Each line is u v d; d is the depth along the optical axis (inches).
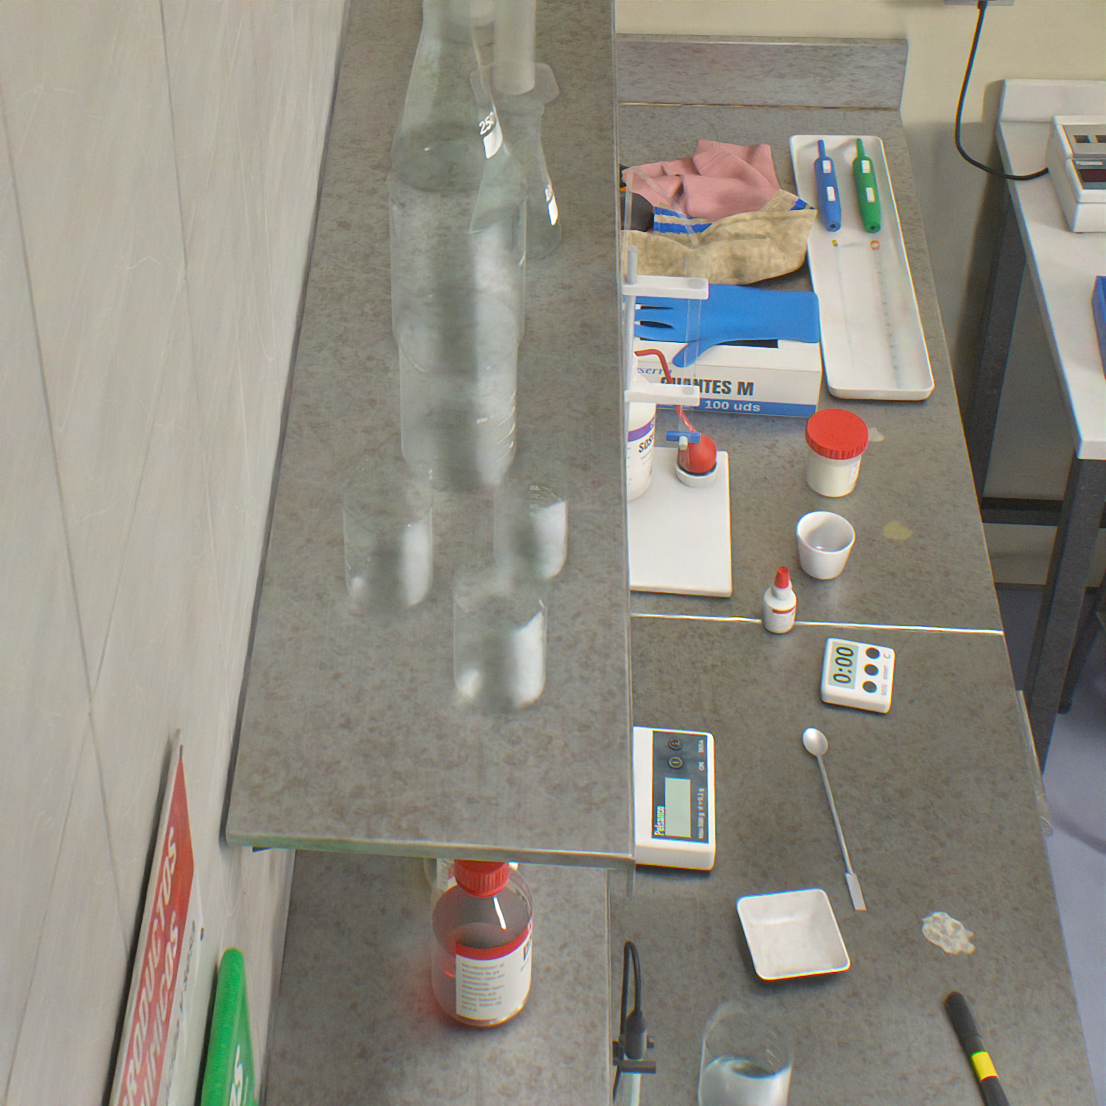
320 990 56.01
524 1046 54.51
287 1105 53.57
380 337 57.55
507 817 45.46
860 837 79.49
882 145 110.94
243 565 48.78
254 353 49.93
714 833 78.36
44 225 28.44
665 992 74.94
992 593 88.32
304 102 59.23
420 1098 53.55
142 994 35.76
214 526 44.23
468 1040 54.71
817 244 106.11
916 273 104.24
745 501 92.99
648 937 76.66
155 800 37.96
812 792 81.14
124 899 35.22
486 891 52.83
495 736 47.12
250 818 45.74
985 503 127.87
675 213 106.45
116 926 34.58
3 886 27.00
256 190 49.69
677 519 91.71
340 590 50.63
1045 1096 71.34
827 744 82.56
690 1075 72.50
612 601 49.98
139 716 36.22
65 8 29.42
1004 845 78.94
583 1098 53.35
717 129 114.11
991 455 128.68
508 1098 53.44
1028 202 109.34
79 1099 31.98
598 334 57.24
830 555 88.11
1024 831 79.36
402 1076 54.03
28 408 27.74
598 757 46.56
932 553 90.17
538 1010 55.28
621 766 46.34
